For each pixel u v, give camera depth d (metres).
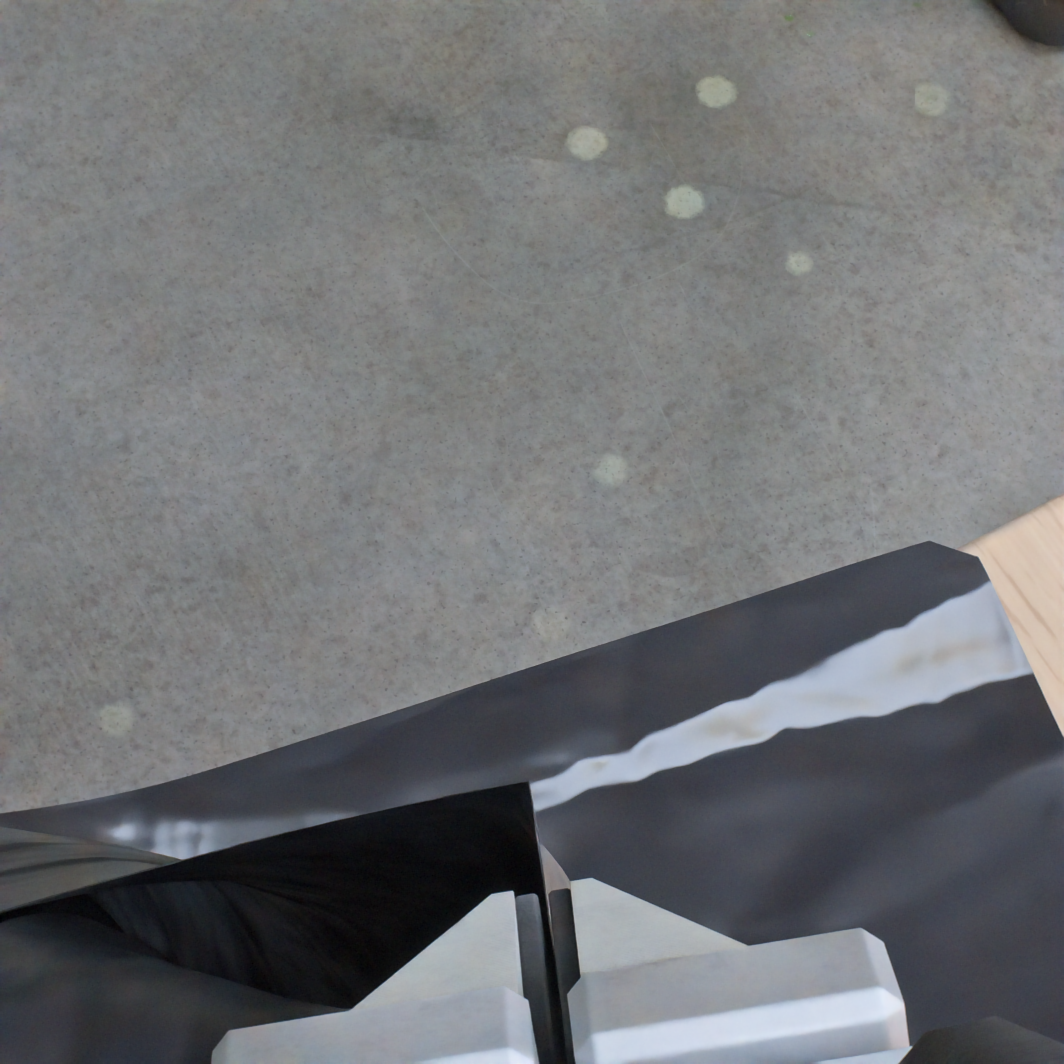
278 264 1.624
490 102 1.674
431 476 1.560
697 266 1.620
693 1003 0.206
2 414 1.581
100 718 1.496
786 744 0.527
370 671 1.506
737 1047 0.203
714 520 1.545
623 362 1.591
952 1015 0.504
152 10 1.709
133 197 1.647
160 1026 0.260
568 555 1.536
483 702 0.534
